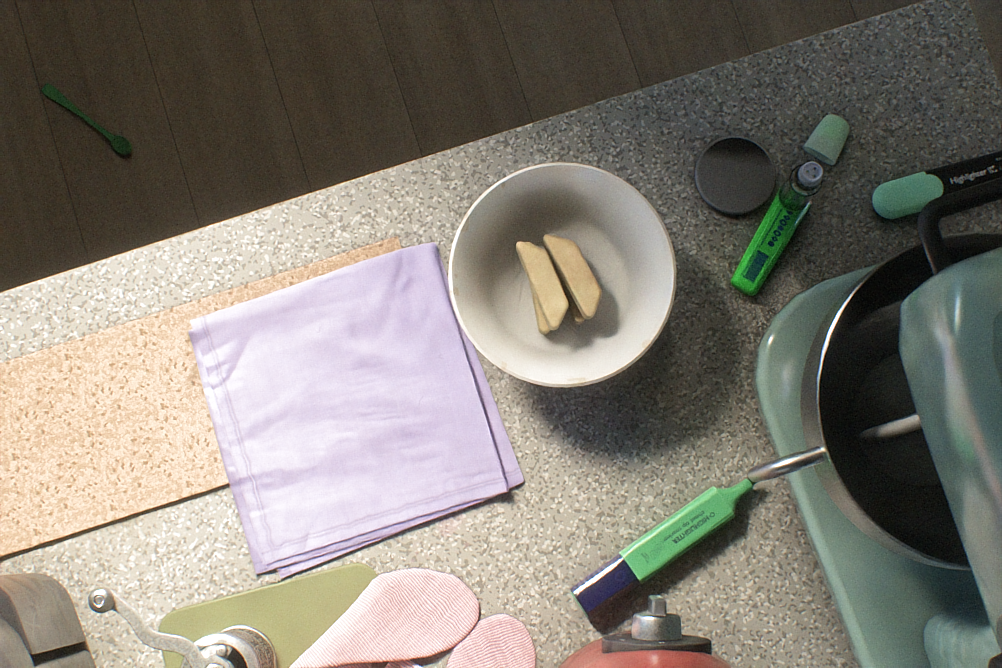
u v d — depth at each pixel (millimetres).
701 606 1104
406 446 1112
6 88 2089
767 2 2110
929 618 1070
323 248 1137
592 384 1125
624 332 1094
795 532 1111
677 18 2106
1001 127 1152
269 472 1107
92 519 1106
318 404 1114
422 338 1120
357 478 1110
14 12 2104
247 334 1120
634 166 1147
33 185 2071
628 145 1149
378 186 1144
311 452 1109
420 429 1113
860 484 1051
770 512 1113
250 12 2105
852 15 2108
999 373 777
